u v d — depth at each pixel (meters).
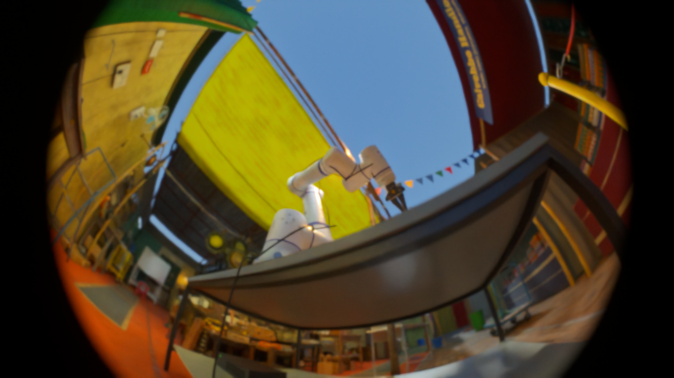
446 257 0.385
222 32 1.252
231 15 0.563
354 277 0.418
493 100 1.712
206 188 3.900
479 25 1.026
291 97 1.998
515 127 1.967
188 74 1.490
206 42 1.267
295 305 0.651
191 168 3.495
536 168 0.168
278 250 0.523
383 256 0.284
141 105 0.804
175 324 0.446
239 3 0.693
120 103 0.456
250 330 1.308
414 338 4.564
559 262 0.637
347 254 0.324
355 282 0.443
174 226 4.567
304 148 2.425
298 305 0.647
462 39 1.150
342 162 0.744
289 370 0.854
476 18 0.971
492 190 0.222
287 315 0.872
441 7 1.001
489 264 0.511
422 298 0.662
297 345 1.178
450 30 1.254
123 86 0.383
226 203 4.253
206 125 2.173
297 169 2.616
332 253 0.336
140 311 0.684
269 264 0.416
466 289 0.740
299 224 0.666
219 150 2.449
